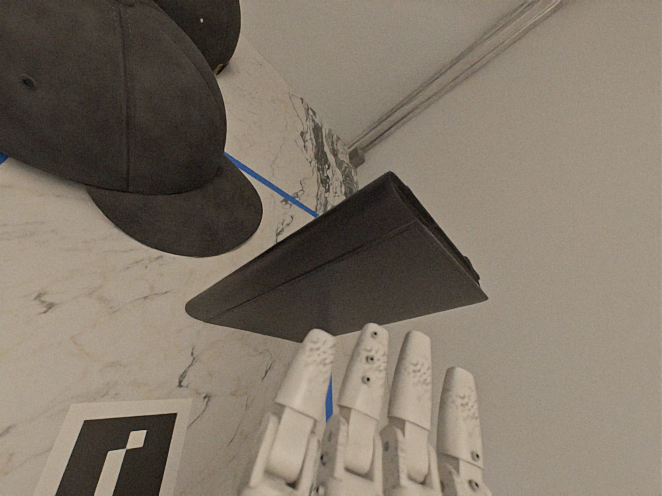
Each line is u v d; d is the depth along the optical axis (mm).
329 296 181
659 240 277
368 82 609
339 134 726
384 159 667
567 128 385
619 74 365
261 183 380
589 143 358
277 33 524
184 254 244
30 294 160
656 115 319
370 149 729
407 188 121
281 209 393
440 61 575
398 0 485
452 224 458
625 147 328
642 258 281
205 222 250
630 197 307
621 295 282
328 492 58
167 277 227
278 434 59
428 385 85
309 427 63
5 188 170
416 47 551
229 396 227
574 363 287
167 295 221
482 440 317
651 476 227
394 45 546
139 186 195
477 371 348
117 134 160
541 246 351
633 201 304
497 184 428
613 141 340
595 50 400
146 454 172
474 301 192
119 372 178
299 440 60
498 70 518
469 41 544
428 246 126
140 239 217
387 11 498
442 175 516
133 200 202
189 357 215
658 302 262
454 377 91
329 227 121
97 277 189
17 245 164
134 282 206
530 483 276
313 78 598
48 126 146
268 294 177
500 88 498
